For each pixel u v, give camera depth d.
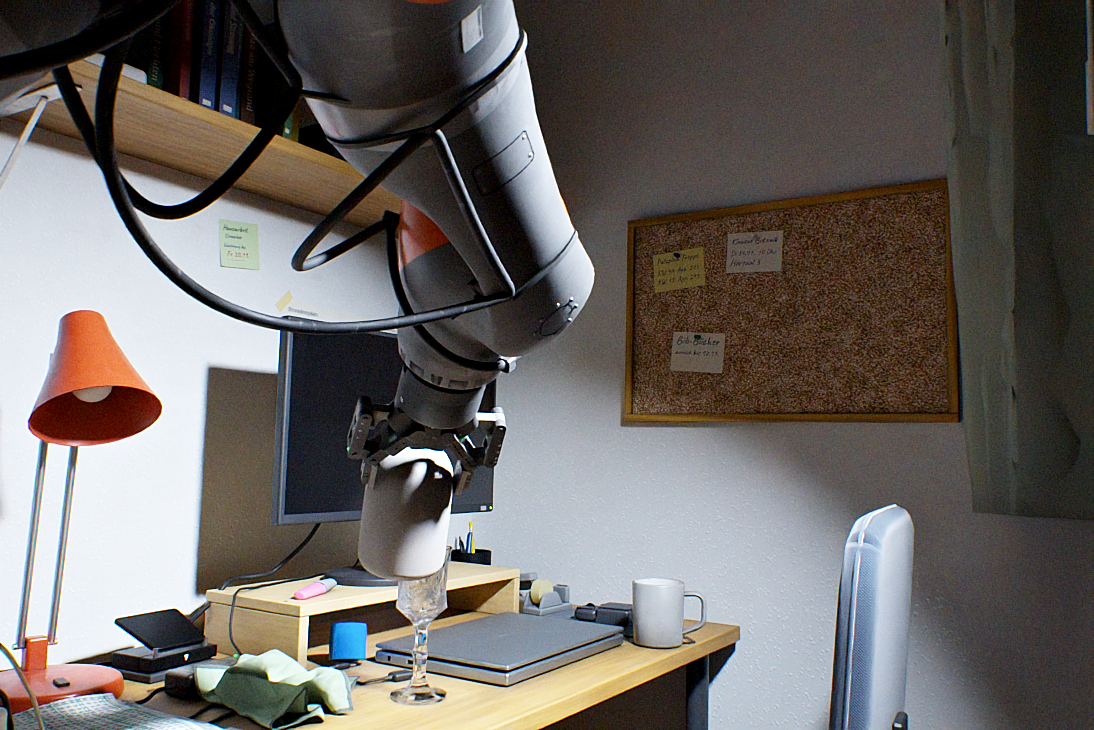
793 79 1.652
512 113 0.547
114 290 1.282
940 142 1.504
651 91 1.811
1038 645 1.363
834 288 1.566
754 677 1.593
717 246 1.691
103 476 1.260
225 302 0.463
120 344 1.287
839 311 1.557
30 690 0.743
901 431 1.496
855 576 0.891
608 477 1.786
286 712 1.004
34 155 1.193
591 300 1.843
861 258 1.545
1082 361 1.204
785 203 1.621
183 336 1.373
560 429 1.856
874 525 0.939
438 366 0.729
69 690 0.997
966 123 1.303
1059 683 1.344
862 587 0.889
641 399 1.748
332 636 1.226
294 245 1.563
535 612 1.641
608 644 1.365
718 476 1.662
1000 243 1.264
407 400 0.786
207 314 1.411
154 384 1.330
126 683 1.117
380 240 1.744
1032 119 1.243
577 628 1.390
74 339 1.011
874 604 0.888
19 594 1.160
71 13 0.339
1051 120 1.249
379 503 0.878
